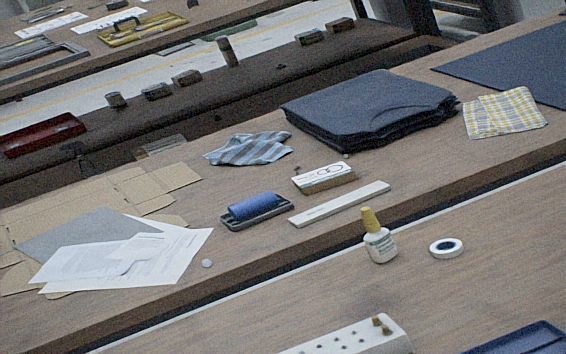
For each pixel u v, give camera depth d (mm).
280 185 2021
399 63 4437
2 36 4417
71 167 4305
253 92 4660
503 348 1307
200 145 2375
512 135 1948
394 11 5305
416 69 2478
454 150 1954
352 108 2182
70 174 4223
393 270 1580
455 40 4598
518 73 2249
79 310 1739
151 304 1704
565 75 2161
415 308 1460
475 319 1393
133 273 1815
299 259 1828
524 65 2287
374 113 2124
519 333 1315
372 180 1924
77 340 1681
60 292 1821
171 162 2318
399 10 5313
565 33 2421
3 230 2189
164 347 1546
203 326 1574
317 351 1357
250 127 2401
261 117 2449
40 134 4891
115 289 1778
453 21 5535
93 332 1686
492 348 1310
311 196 1930
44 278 1894
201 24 3615
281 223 1852
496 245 1568
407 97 2163
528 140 1906
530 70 2247
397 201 1809
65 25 4264
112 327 1695
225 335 1531
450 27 5443
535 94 2103
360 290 1550
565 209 1617
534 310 1375
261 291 1630
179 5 4016
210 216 1968
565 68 2200
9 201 4108
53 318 1737
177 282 1740
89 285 1815
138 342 1581
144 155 3967
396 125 2093
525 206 1663
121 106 4949
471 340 1349
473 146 1948
